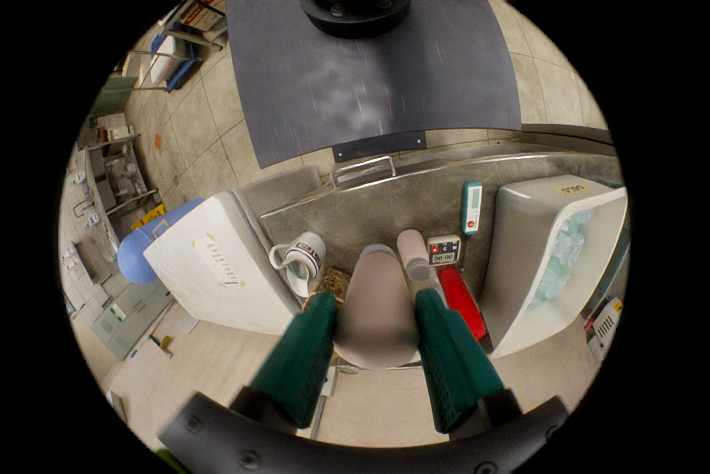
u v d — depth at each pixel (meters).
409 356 0.080
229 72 0.776
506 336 0.224
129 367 0.565
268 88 0.212
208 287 0.612
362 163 0.366
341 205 0.330
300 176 0.818
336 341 0.087
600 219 0.104
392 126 0.225
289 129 0.249
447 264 0.358
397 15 0.105
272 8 0.118
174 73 0.610
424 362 0.064
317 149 0.262
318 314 0.078
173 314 1.276
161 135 1.075
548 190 0.156
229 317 0.728
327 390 0.473
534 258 0.162
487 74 0.140
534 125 0.460
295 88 0.211
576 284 0.186
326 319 0.076
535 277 0.150
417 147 0.928
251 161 1.155
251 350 0.749
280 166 1.149
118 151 0.933
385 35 0.146
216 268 0.516
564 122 0.461
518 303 0.203
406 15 0.115
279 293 0.529
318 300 0.090
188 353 0.767
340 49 0.169
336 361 0.583
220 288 0.585
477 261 0.339
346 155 1.033
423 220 0.316
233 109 0.943
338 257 0.399
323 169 1.117
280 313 0.574
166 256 0.591
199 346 0.821
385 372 0.516
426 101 0.194
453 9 0.084
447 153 0.727
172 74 0.607
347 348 0.083
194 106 0.922
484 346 0.423
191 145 1.125
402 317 0.080
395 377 0.487
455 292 0.300
